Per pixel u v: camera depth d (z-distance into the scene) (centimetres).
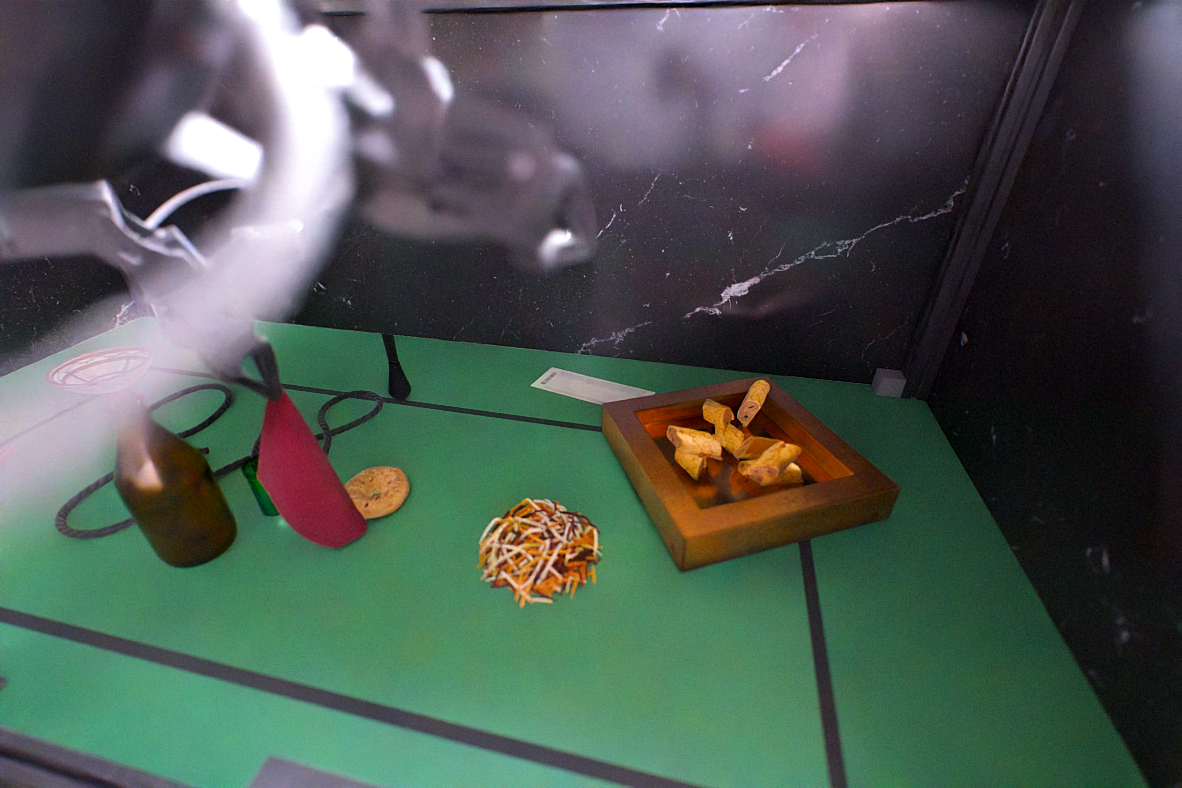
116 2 10.4
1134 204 50.7
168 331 5.5
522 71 81.8
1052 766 43.4
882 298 87.3
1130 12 54.2
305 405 90.2
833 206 81.8
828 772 43.1
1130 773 43.0
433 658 51.6
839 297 88.7
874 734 45.6
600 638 53.3
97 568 61.0
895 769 43.3
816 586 58.5
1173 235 46.0
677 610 56.0
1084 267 56.4
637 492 70.3
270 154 18.2
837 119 75.9
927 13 67.8
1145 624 44.3
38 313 103.4
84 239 37.8
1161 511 44.0
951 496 70.6
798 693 48.6
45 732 45.9
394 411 88.6
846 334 91.7
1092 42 59.4
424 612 55.9
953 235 79.0
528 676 50.0
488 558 62.0
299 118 8.6
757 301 92.2
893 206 80.0
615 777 42.9
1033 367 62.9
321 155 8.4
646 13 74.5
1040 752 44.3
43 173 11.3
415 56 21.6
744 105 77.5
